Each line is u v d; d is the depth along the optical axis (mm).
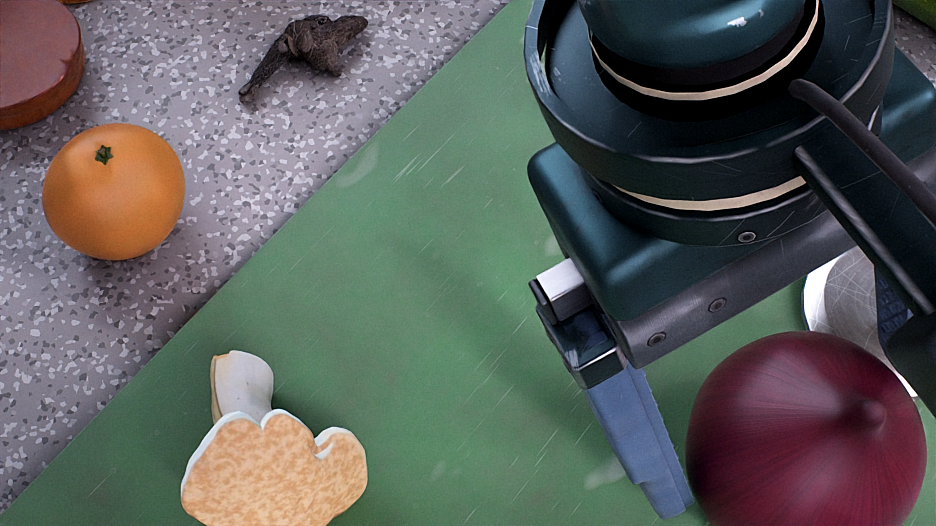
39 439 419
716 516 361
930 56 513
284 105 496
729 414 356
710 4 202
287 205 470
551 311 284
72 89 494
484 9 523
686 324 269
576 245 253
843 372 351
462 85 487
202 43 513
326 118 492
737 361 368
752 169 213
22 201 471
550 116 229
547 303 282
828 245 269
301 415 413
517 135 474
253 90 492
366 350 426
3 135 488
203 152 483
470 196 460
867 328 422
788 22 210
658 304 258
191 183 475
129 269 455
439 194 460
